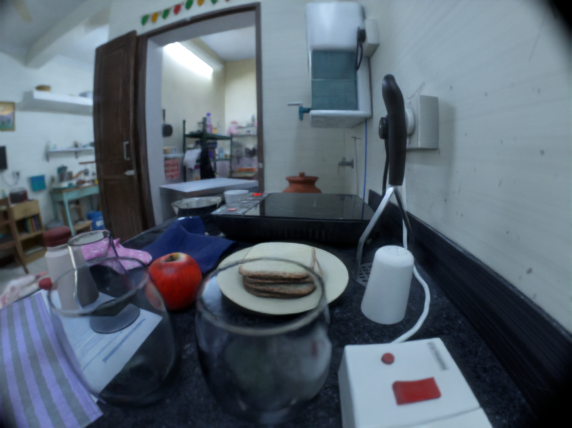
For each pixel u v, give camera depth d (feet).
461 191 0.759
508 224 0.482
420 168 1.154
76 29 4.512
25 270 4.919
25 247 6.221
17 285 3.616
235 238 1.571
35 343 0.447
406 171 1.365
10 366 0.319
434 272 0.895
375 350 0.445
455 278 0.717
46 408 0.264
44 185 7.135
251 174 11.545
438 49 0.773
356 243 1.344
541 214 0.349
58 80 7.051
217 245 1.253
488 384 0.330
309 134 4.103
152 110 4.907
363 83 2.032
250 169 11.557
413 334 0.599
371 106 2.140
